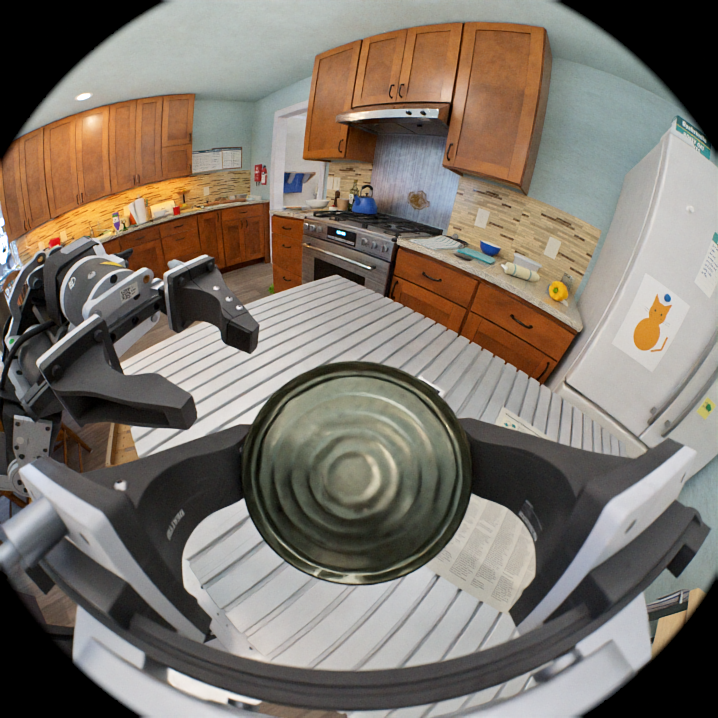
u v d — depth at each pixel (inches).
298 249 67.61
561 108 21.83
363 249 50.70
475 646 6.73
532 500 2.13
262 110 74.26
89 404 2.89
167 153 57.96
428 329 31.11
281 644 6.69
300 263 69.93
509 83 20.44
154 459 2.10
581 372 26.88
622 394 22.57
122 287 3.81
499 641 6.69
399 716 3.45
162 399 3.18
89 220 51.91
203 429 15.88
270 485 2.80
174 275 4.68
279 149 83.95
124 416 3.18
